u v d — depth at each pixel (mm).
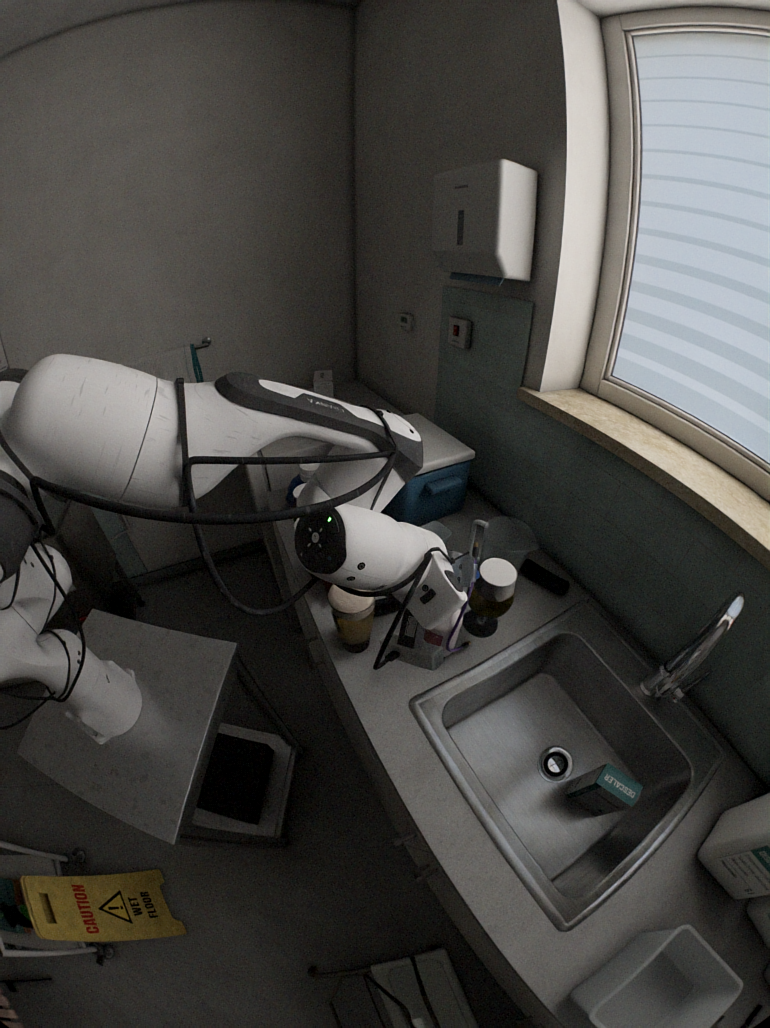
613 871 295
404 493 899
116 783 417
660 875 256
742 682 406
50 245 770
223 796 876
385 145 902
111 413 199
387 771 495
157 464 233
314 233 1288
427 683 630
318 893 766
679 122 263
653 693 372
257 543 2129
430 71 543
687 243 436
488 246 613
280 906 704
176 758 487
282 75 721
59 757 417
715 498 452
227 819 874
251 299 1357
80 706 432
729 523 413
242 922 622
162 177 850
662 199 427
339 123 975
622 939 180
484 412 995
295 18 493
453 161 699
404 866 865
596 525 732
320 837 953
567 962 176
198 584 1942
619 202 507
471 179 558
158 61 445
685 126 259
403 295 1187
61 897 293
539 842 467
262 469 1148
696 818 316
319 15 507
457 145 654
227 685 650
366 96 832
